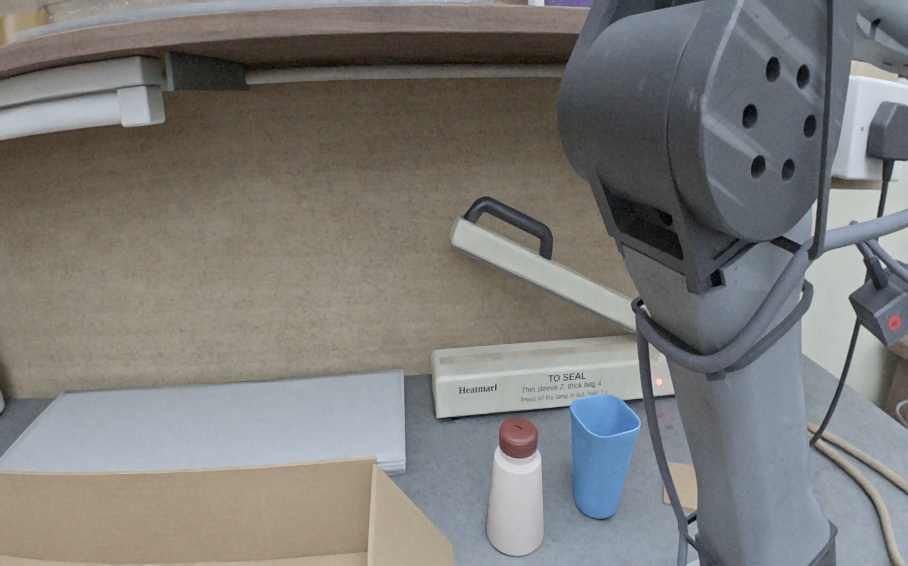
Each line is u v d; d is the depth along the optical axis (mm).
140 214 642
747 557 227
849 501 491
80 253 645
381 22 374
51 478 397
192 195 646
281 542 447
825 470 540
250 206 661
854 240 142
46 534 414
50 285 651
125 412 637
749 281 157
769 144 129
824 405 660
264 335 718
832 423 621
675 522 490
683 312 175
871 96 401
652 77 139
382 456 565
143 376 711
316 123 641
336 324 728
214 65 488
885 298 271
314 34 370
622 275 766
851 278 918
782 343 177
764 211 135
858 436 590
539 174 701
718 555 256
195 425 616
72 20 557
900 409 932
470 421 657
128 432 597
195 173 638
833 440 578
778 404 187
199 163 635
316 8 365
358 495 442
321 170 660
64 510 409
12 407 666
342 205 677
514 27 388
